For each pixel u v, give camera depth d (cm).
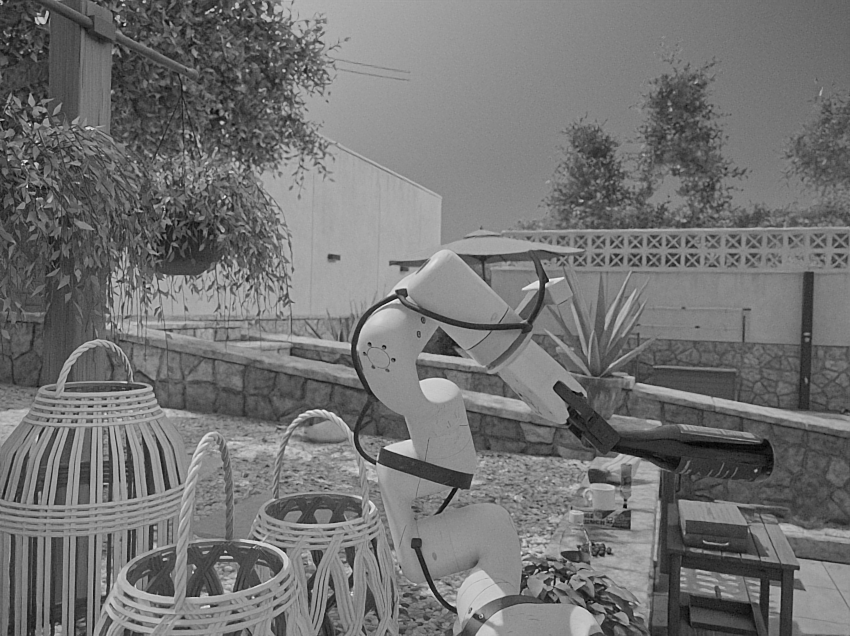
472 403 352.0
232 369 402.0
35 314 451.5
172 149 411.6
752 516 289.6
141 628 71.5
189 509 73.2
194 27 310.2
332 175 1103.1
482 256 997.2
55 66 149.7
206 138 362.5
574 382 80.3
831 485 442.0
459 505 251.4
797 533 410.9
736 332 1102.6
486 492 270.8
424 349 1453.6
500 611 82.4
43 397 99.4
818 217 1103.1
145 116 351.3
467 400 353.6
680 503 277.2
